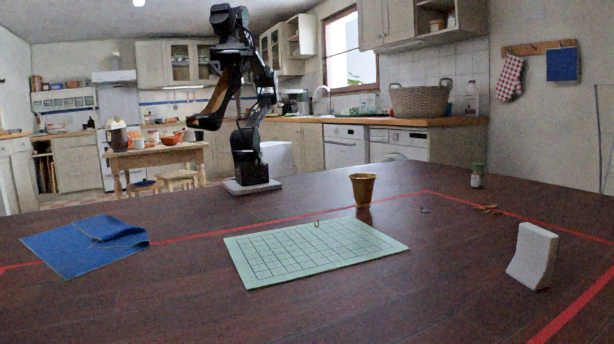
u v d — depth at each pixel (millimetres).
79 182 4067
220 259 576
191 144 2505
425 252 564
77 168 4024
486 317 369
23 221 809
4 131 2257
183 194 1066
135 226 706
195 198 1008
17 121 3398
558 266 465
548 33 1616
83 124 4185
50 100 4162
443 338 342
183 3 3391
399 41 2305
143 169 4432
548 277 408
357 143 2494
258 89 1341
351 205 867
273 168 2816
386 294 443
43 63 4037
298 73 4320
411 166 1379
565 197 819
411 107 2030
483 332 343
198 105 5212
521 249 452
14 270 514
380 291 451
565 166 1658
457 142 1976
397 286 461
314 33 3903
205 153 4828
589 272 432
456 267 502
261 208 876
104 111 4546
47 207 3659
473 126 2029
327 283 482
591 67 1441
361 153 2465
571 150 1615
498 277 458
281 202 926
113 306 423
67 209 926
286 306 427
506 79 1863
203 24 4343
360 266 529
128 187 2515
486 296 413
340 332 368
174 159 2454
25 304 409
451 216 739
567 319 338
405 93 2021
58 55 4119
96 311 408
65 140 3897
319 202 909
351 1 3219
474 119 2006
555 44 1581
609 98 1386
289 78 4766
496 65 1963
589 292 383
